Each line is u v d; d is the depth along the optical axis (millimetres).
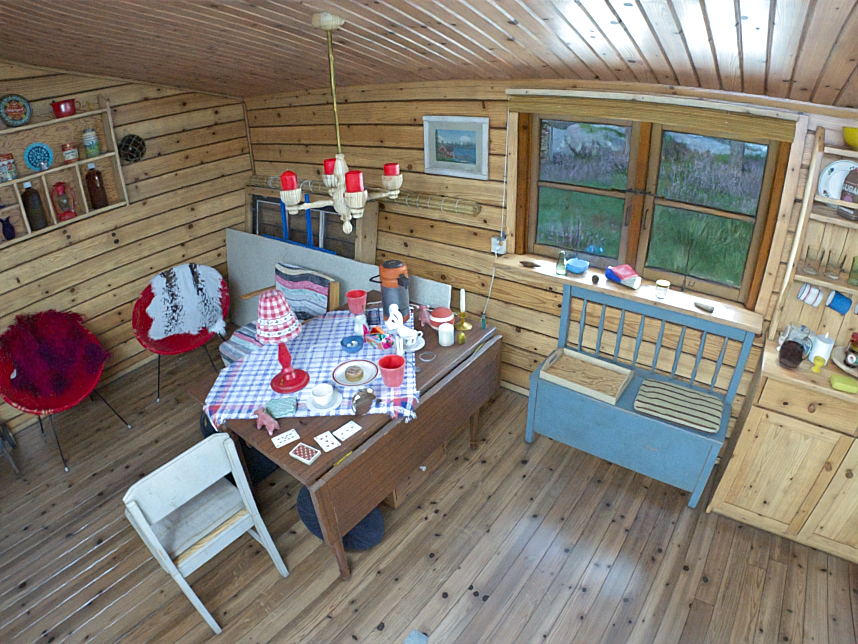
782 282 1749
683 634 1500
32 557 1775
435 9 1390
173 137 3090
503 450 2505
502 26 1466
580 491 2215
